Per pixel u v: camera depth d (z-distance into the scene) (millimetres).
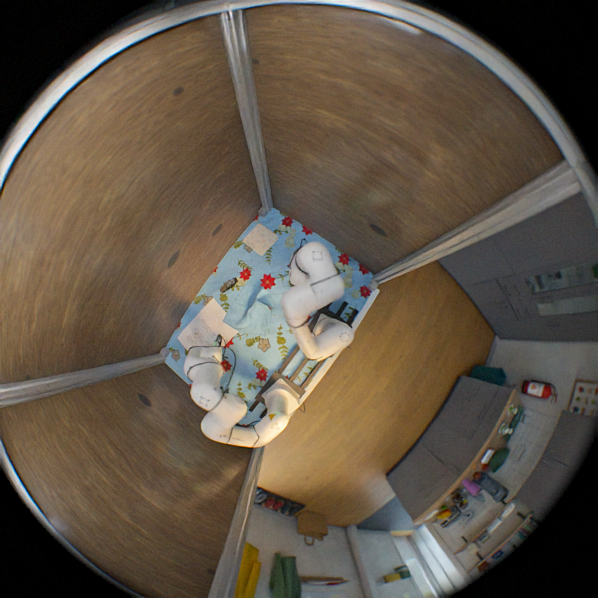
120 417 376
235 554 159
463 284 1557
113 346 477
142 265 455
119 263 366
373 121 246
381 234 596
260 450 685
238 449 646
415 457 1322
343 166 427
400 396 1607
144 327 617
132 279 443
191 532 183
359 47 90
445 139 179
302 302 454
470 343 1647
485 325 1664
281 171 603
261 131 436
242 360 865
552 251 376
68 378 274
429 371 1626
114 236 307
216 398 419
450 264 1514
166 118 210
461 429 1072
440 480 841
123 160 206
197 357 544
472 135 128
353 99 217
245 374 859
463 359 1631
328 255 456
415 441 1550
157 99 154
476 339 1650
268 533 1043
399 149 274
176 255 581
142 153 234
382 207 479
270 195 809
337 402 1609
